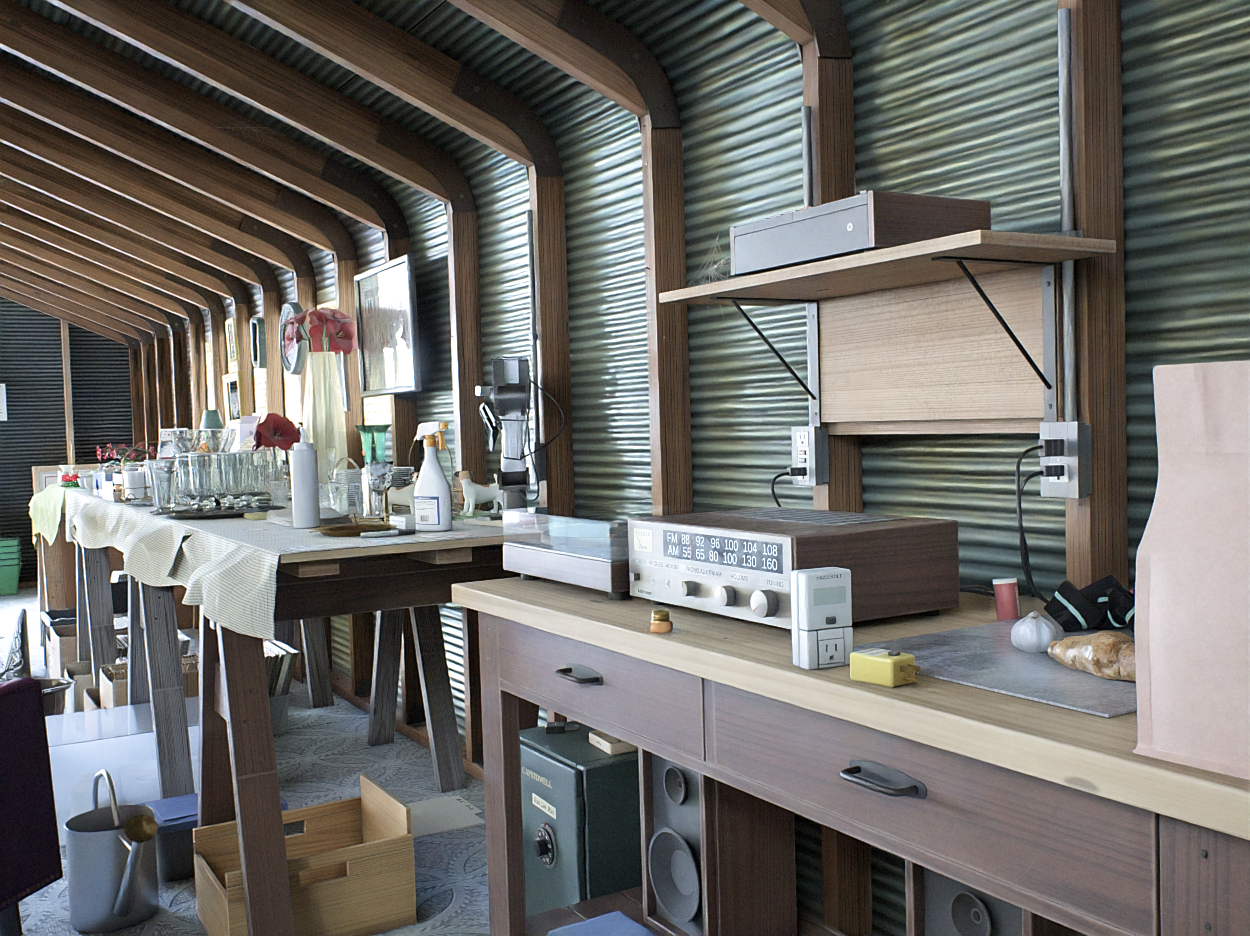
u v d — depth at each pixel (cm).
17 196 594.0
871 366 219.1
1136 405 185.5
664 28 273.5
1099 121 182.1
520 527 299.2
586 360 335.7
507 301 377.6
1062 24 180.3
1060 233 182.2
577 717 194.6
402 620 425.2
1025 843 115.7
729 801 212.0
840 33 233.4
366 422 498.6
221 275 644.6
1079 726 112.5
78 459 955.3
